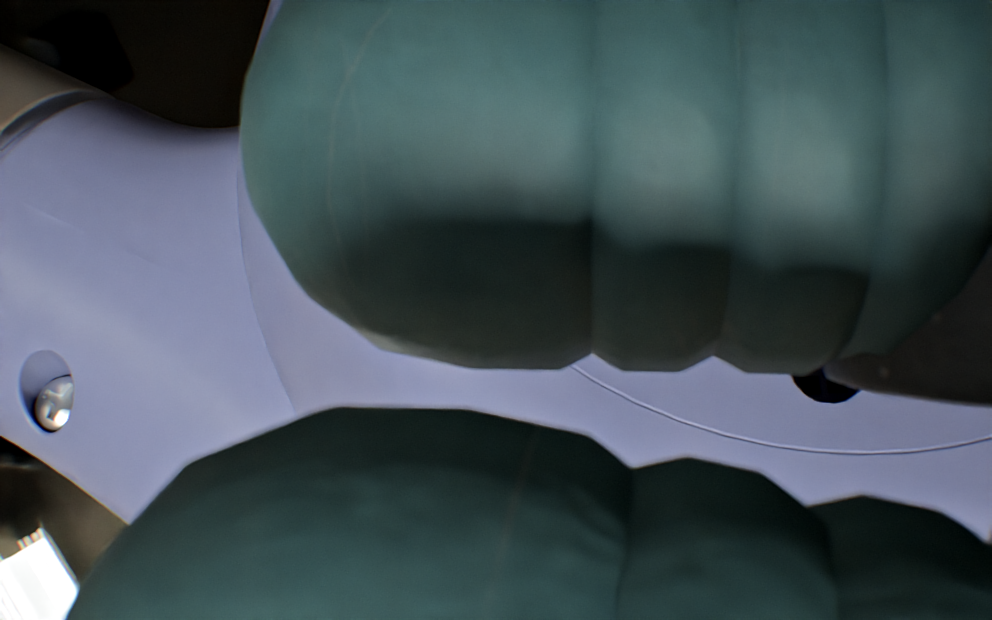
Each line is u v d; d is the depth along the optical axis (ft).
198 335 0.331
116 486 0.346
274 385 0.325
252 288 0.252
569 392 0.197
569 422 0.195
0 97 0.366
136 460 0.337
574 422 0.195
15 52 0.400
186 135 0.371
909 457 0.193
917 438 0.194
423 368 0.201
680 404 0.196
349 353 0.212
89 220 0.344
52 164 0.352
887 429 0.194
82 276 0.339
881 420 0.195
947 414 0.195
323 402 0.232
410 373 0.203
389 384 0.206
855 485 0.191
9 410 0.355
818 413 0.195
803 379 0.249
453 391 0.200
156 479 0.336
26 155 0.353
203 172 0.353
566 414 0.196
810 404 0.196
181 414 0.329
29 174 0.350
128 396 0.334
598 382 0.198
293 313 0.229
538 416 0.196
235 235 0.341
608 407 0.196
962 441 0.194
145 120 0.379
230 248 0.339
